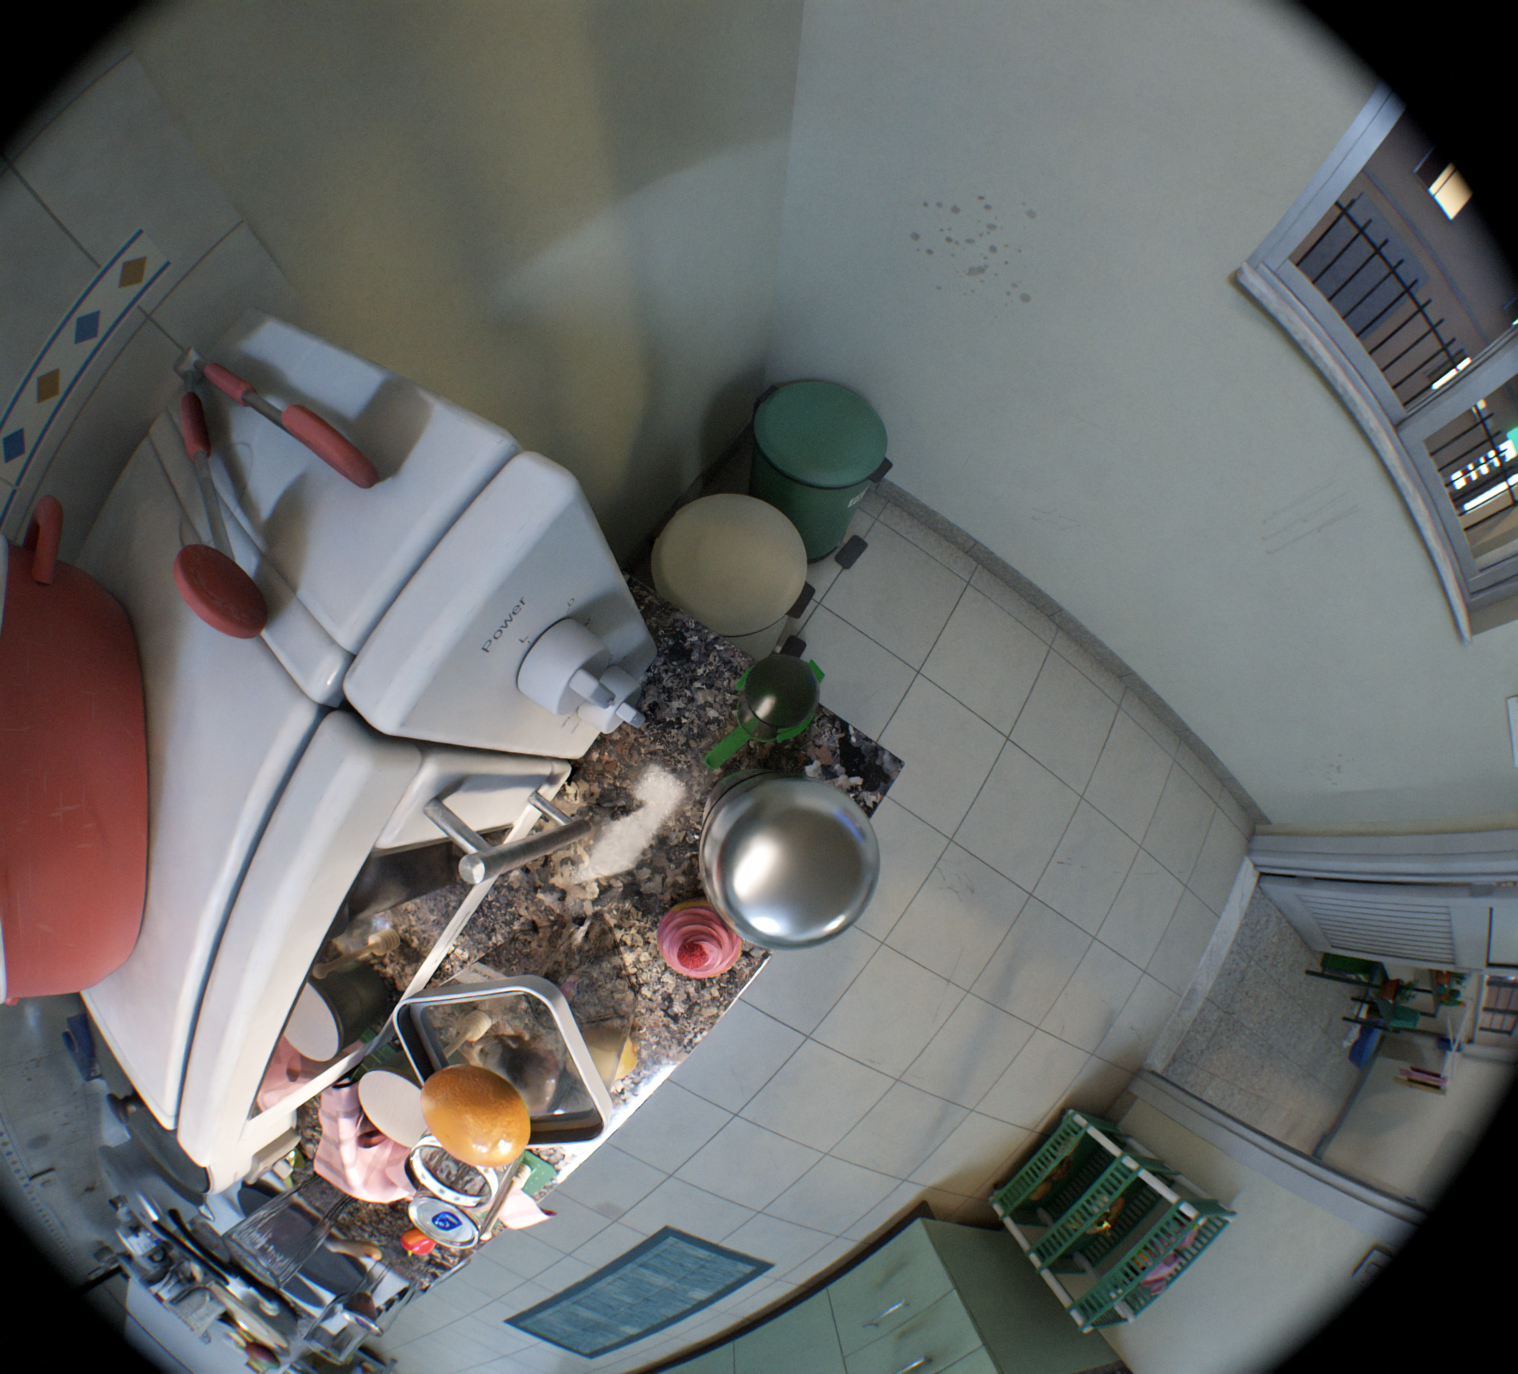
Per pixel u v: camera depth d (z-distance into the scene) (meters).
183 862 0.124
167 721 0.135
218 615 0.111
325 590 0.145
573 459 0.810
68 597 0.094
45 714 0.073
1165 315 0.458
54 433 0.111
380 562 0.147
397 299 0.344
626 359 0.736
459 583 0.147
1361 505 0.354
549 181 0.365
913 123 0.432
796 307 0.969
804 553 0.926
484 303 0.438
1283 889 1.012
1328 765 0.746
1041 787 1.248
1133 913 1.161
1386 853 0.532
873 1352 0.447
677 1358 0.740
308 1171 0.288
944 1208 0.956
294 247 0.215
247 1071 0.123
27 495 0.107
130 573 0.150
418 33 0.119
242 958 0.119
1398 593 0.351
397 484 0.153
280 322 0.182
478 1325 0.741
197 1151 0.088
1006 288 0.630
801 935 0.147
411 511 0.150
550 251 0.451
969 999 1.132
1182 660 1.037
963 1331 0.382
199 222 0.123
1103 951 1.141
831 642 1.328
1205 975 1.087
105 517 0.160
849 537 1.387
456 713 0.175
